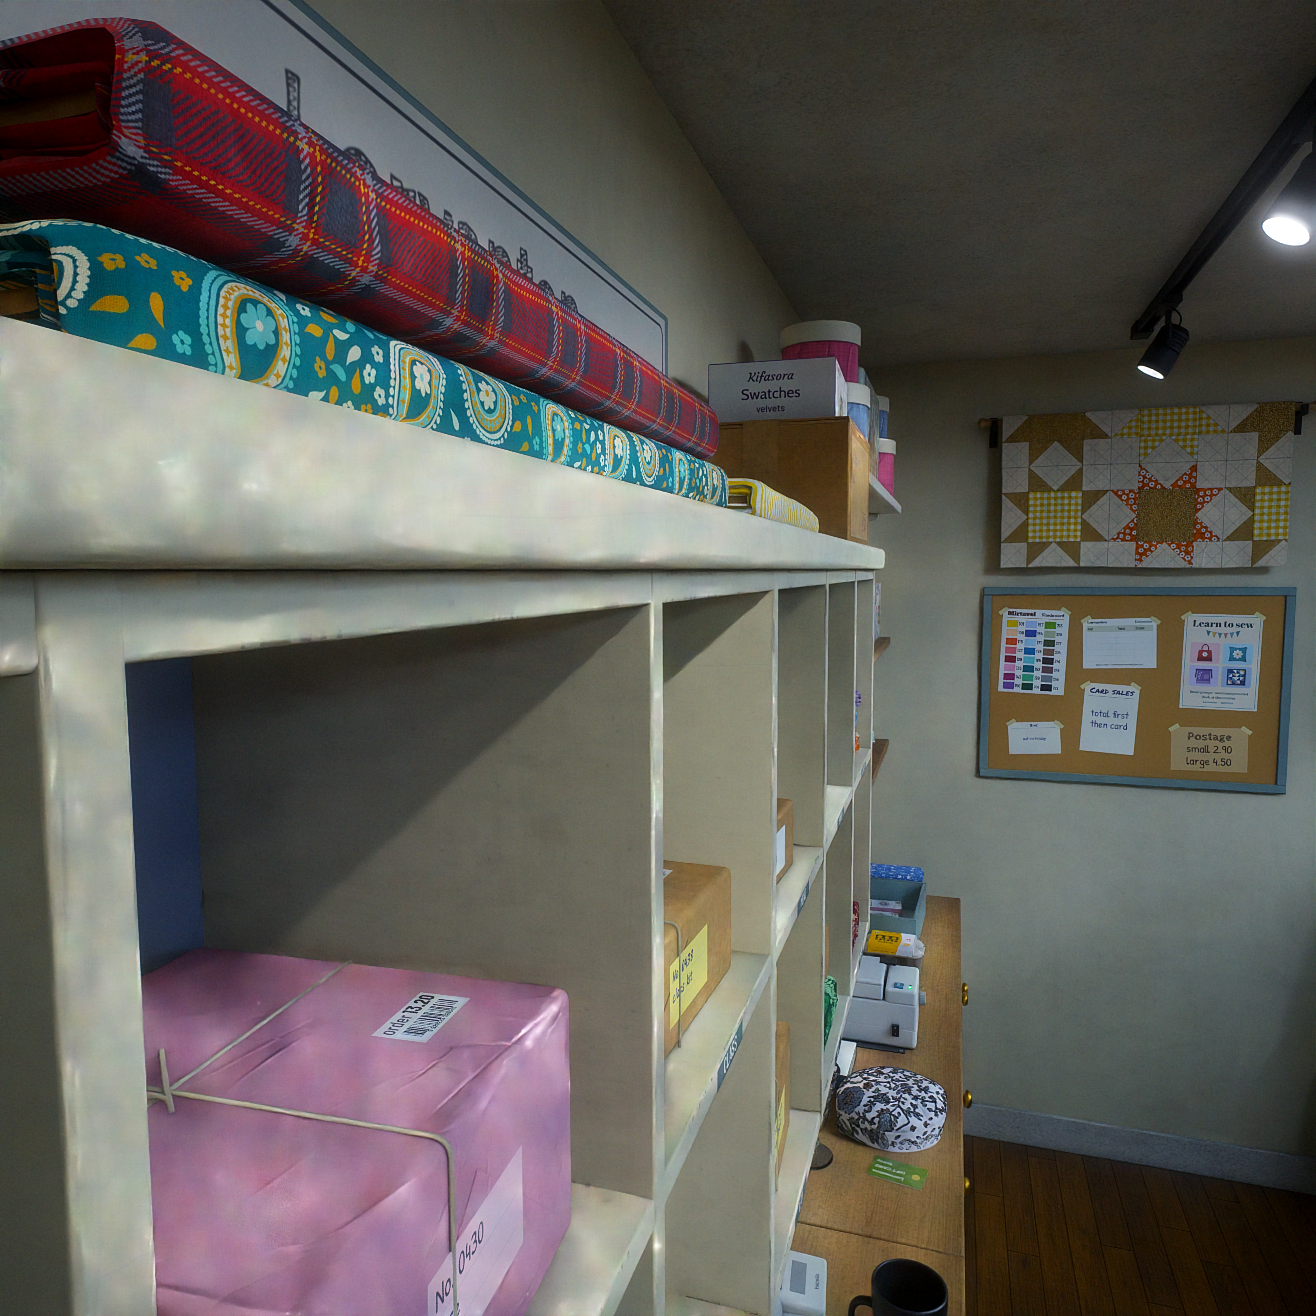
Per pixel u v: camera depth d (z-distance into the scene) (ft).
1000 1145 10.014
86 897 0.493
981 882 9.976
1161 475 8.940
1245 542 8.792
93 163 0.617
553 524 0.929
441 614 0.831
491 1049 1.205
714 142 4.685
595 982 1.480
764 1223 2.481
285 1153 0.993
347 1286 0.833
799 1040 3.434
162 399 0.471
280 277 0.800
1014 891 9.882
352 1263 0.846
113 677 0.505
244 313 0.720
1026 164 4.963
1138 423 8.986
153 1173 0.962
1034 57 3.930
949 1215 4.601
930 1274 3.758
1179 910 9.419
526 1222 1.230
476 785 1.516
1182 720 9.228
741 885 2.423
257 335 0.732
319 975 1.428
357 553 0.636
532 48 2.982
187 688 1.664
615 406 1.487
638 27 3.695
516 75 2.881
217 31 1.655
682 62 3.949
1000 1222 8.840
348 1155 0.988
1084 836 9.630
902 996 6.150
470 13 2.609
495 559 0.829
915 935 7.542
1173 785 9.282
